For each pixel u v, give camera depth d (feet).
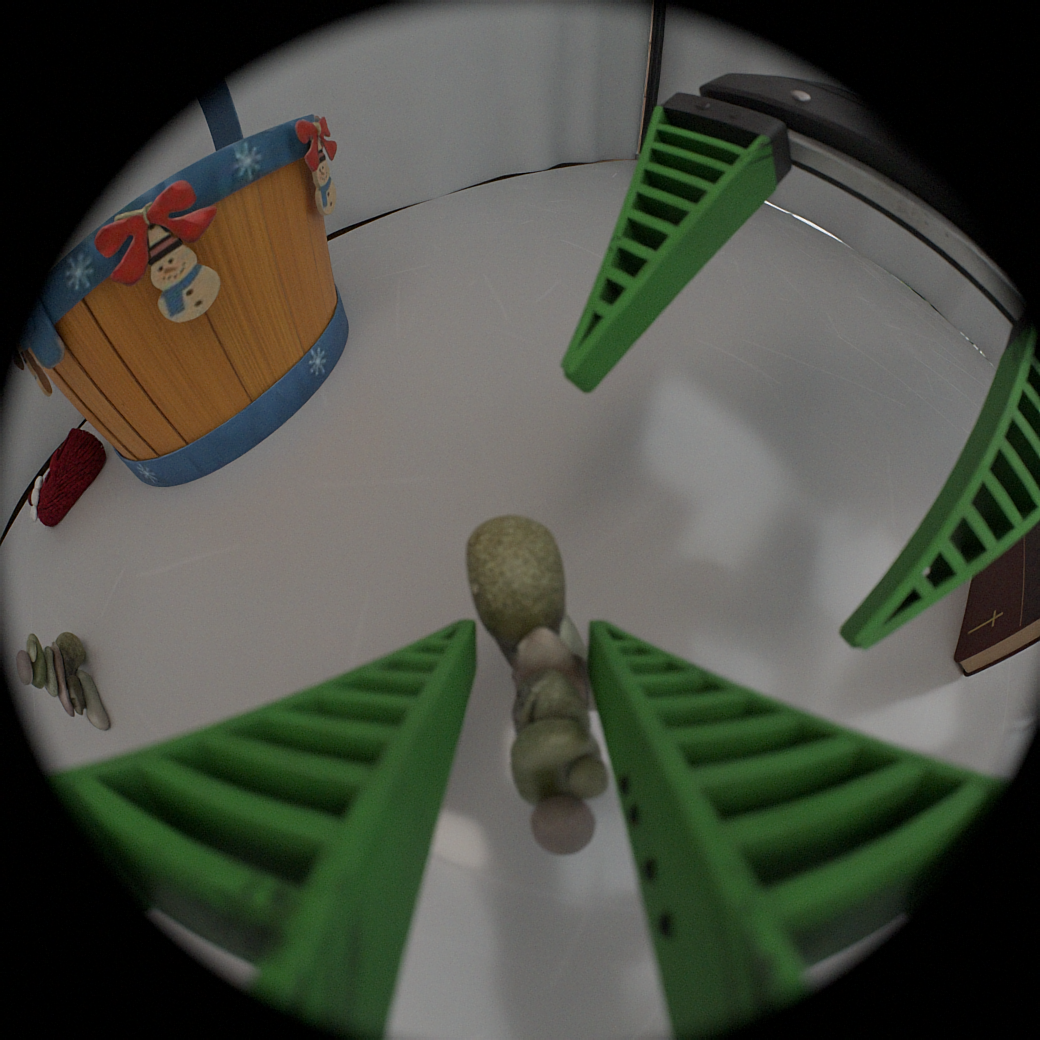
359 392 0.855
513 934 0.384
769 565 0.662
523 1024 0.286
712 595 0.637
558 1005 0.310
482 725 0.541
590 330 0.306
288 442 0.788
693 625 0.613
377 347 0.936
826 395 0.901
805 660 0.577
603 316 0.294
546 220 1.376
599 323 0.295
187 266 0.394
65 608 0.565
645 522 0.701
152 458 0.656
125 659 0.536
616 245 0.285
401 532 0.687
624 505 0.717
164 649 0.558
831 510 0.722
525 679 0.293
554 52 1.188
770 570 0.658
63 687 0.382
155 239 0.316
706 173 0.251
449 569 0.656
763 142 0.206
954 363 1.183
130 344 0.424
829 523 0.706
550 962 0.357
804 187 1.731
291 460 0.764
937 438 0.872
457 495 0.723
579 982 0.335
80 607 0.573
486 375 0.875
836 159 0.190
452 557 0.666
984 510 0.167
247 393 0.699
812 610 0.619
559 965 0.354
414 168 1.386
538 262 1.161
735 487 0.741
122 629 0.565
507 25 0.920
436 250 1.224
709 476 0.752
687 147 0.259
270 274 0.578
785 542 0.685
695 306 1.061
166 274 0.373
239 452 0.763
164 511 0.704
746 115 0.208
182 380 0.556
